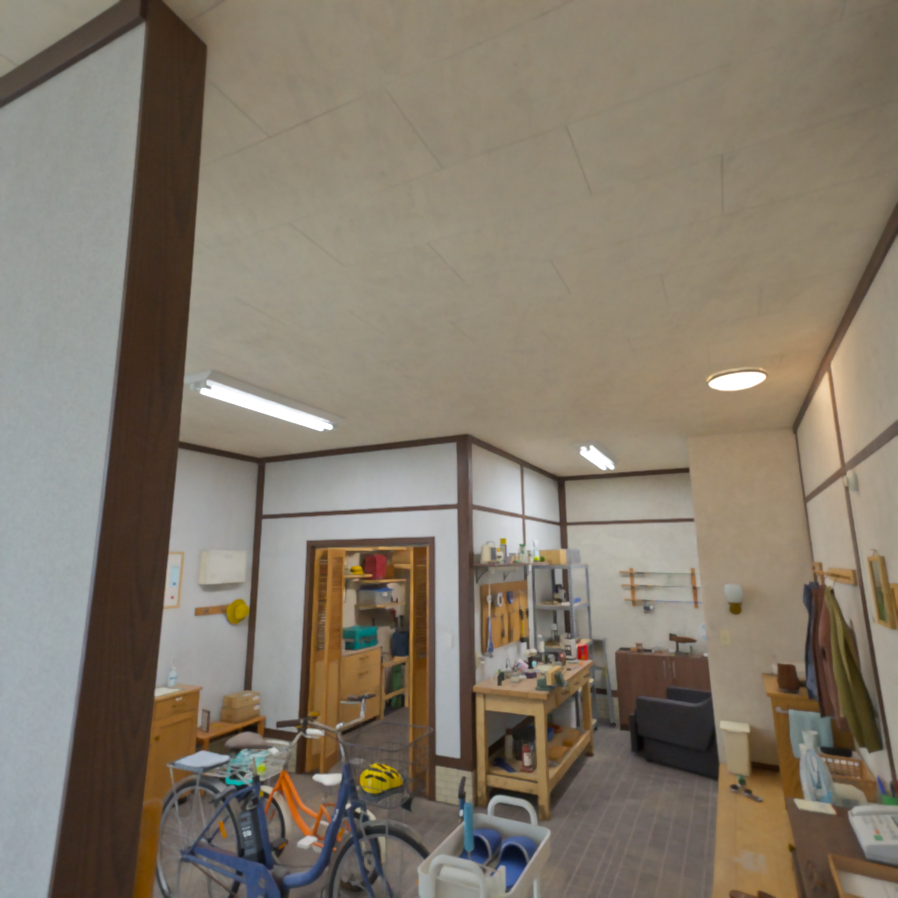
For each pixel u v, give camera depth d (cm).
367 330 267.2
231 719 510.6
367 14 114.8
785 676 385.4
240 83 130.8
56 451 100.5
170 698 443.9
